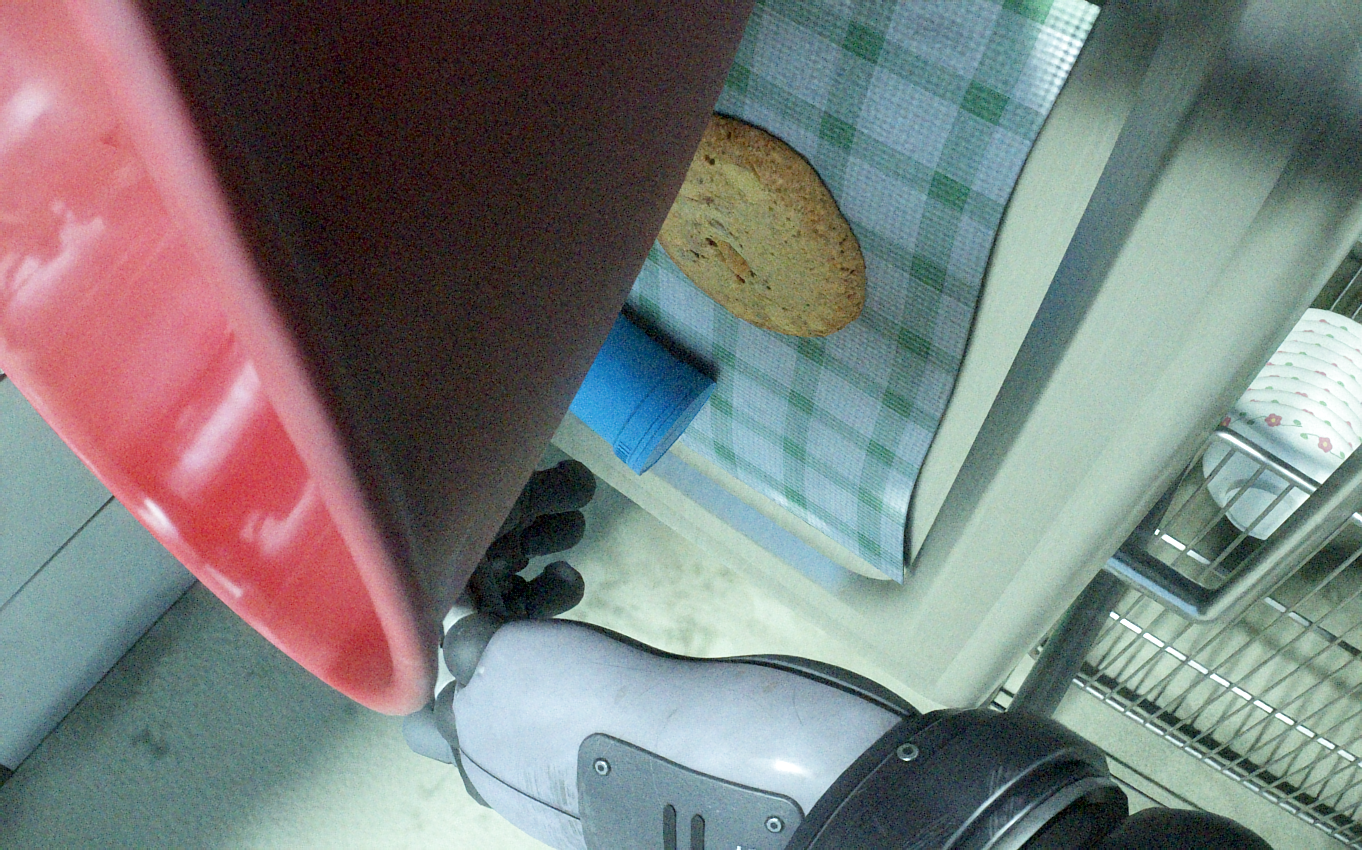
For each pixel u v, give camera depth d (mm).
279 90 53
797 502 388
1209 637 1094
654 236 128
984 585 345
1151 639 906
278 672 988
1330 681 1070
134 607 955
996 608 349
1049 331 259
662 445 358
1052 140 228
